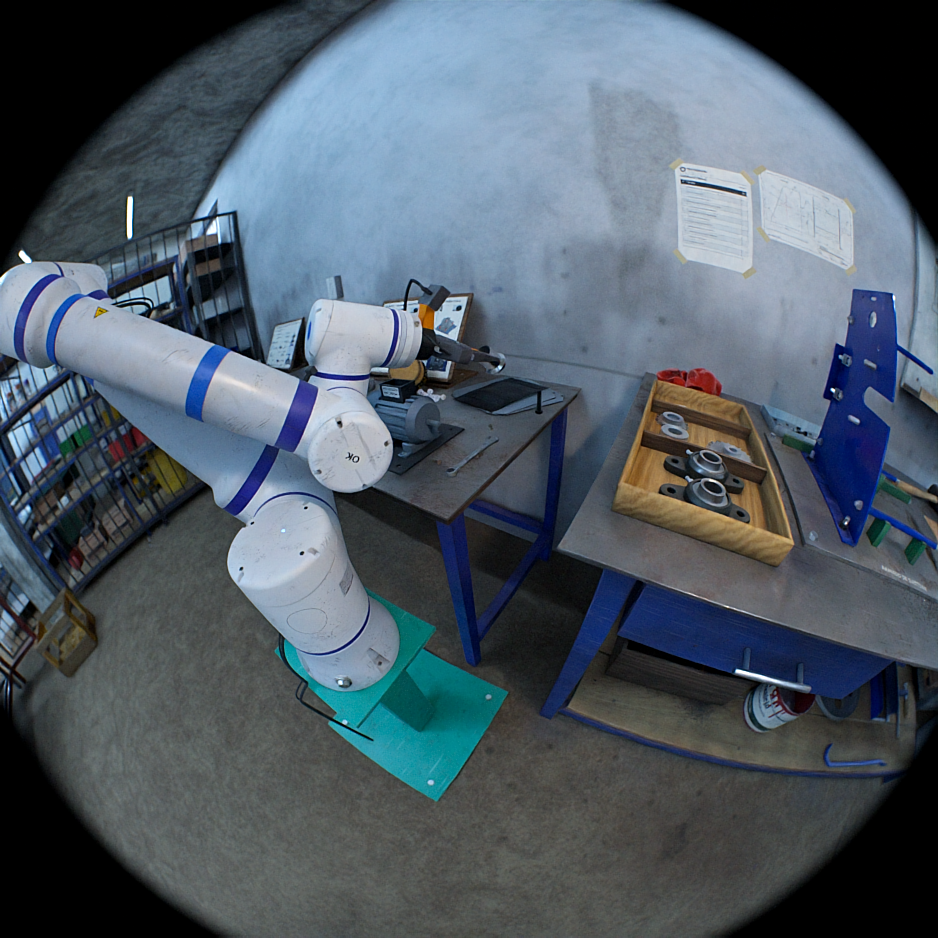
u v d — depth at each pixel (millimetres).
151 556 1438
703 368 627
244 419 272
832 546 227
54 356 94
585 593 1227
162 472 1714
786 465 379
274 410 286
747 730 480
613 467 419
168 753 512
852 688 156
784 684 212
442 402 911
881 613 128
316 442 306
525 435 714
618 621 901
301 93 554
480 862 432
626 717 641
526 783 651
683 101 228
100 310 124
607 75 265
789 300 427
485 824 544
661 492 337
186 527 1694
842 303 309
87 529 1157
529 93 407
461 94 473
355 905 254
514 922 231
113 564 1329
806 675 219
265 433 295
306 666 438
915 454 255
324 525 360
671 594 316
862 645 119
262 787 555
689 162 366
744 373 620
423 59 368
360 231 1031
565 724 802
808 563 229
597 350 861
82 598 992
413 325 443
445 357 497
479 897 322
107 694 572
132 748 432
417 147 681
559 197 629
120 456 1323
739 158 270
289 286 1489
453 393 950
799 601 197
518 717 844
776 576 231
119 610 1024
